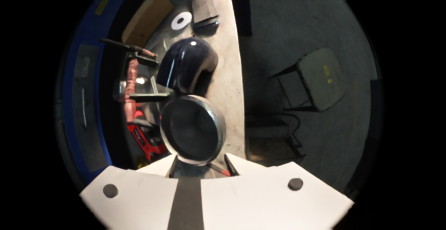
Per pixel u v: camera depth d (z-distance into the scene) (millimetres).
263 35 976
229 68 225
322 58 366
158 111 294
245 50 1054
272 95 1018
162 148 279
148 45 297
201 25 234
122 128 394
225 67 227
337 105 765
